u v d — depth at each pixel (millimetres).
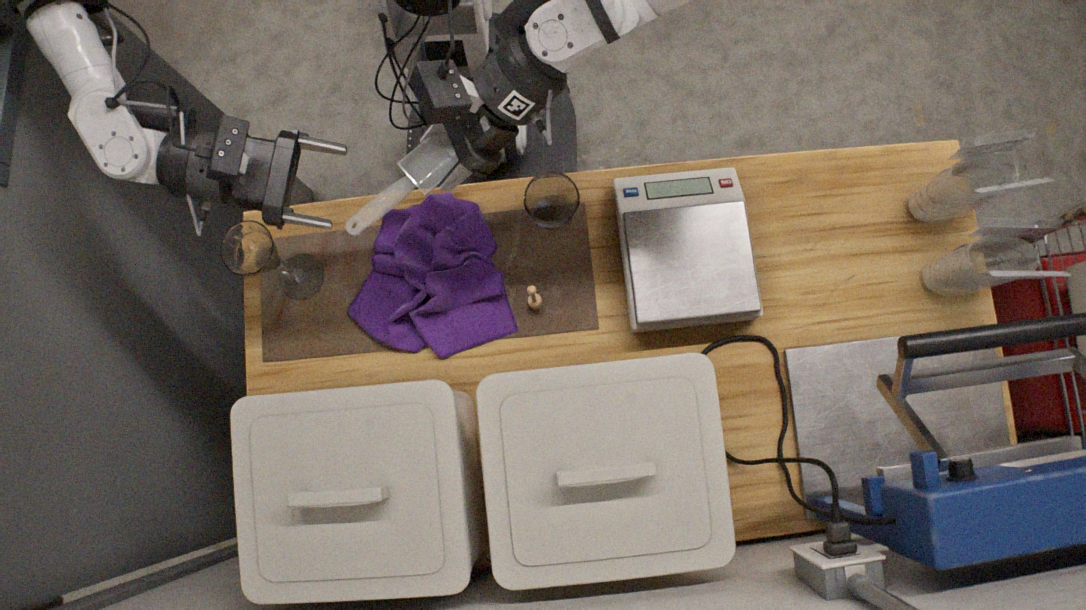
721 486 787
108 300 1026
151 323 1144
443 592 774
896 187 1056
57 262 911
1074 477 604
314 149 869
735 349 1020
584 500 786
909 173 1060
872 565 664
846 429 982
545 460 796
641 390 807
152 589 989
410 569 778
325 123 2027
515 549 779
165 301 1192
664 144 1983
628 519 781
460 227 1038
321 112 2034
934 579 669
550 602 790
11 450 802
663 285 977
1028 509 601
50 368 886
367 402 815
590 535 779
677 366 813
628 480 789
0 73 815
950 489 612
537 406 807
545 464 795
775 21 2045
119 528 1007
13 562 787
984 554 596
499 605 797
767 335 1022
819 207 1054
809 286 1033
